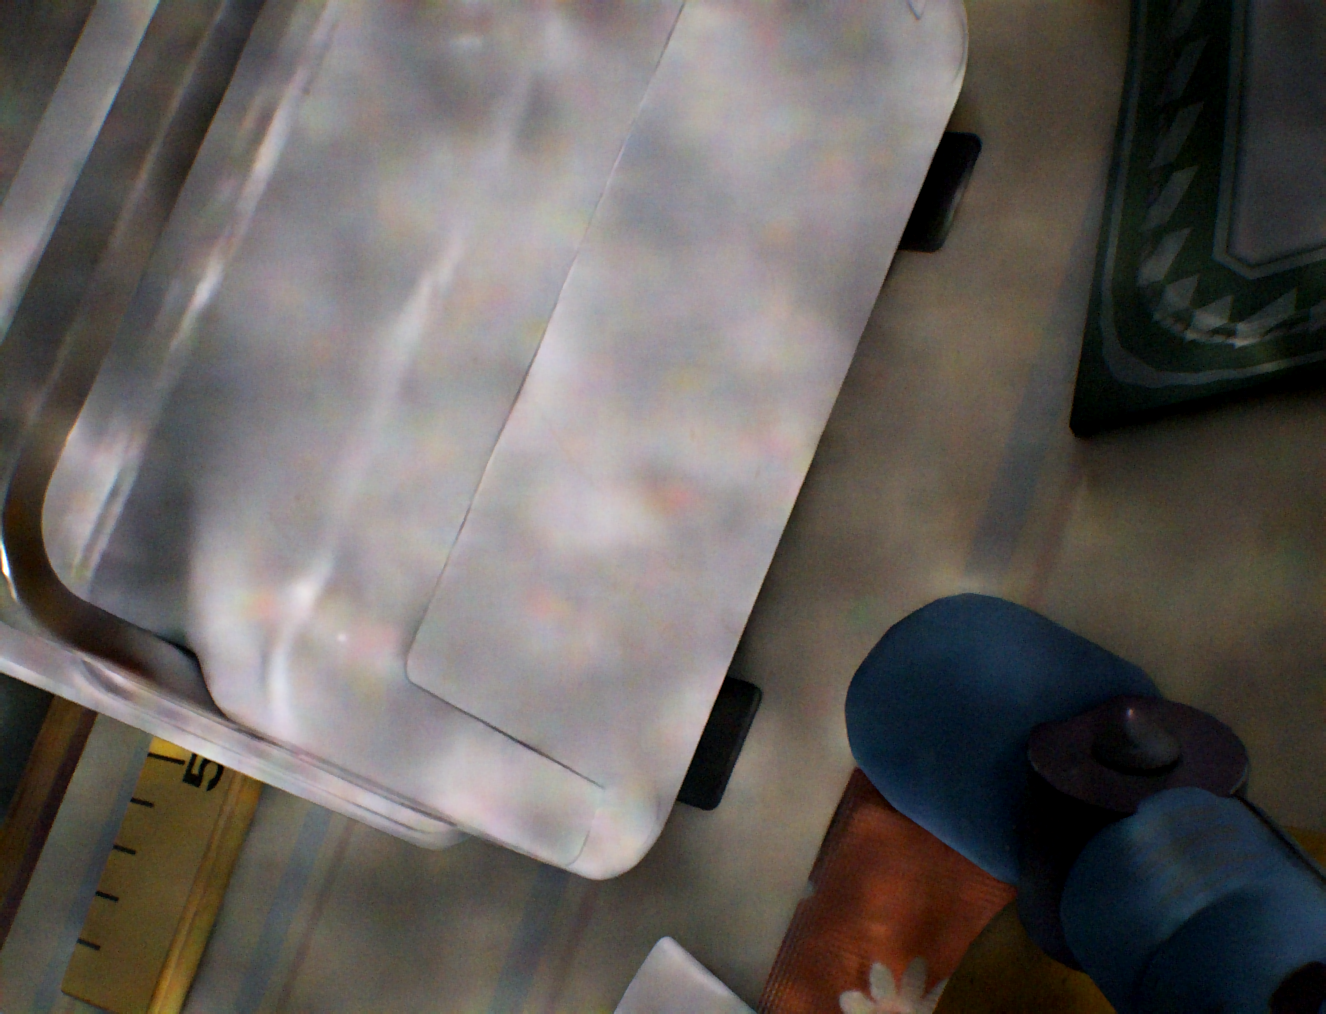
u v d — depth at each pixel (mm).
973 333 284
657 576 261
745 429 269
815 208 269
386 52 227
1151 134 273
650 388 248
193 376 227
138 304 226
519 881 304
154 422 228
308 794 273
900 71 278
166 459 225
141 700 238
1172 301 260
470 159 214
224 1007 339
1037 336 277
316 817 342
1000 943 174
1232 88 264
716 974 273
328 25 234
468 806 240
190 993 347
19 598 194
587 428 239
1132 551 254
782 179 260
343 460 209
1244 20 265
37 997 377
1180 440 255
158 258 226
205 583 214
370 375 211
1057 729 139
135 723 243
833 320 281
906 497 281
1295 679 233
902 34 276
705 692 279
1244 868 122
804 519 293
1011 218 288
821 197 270
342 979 322
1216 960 118
